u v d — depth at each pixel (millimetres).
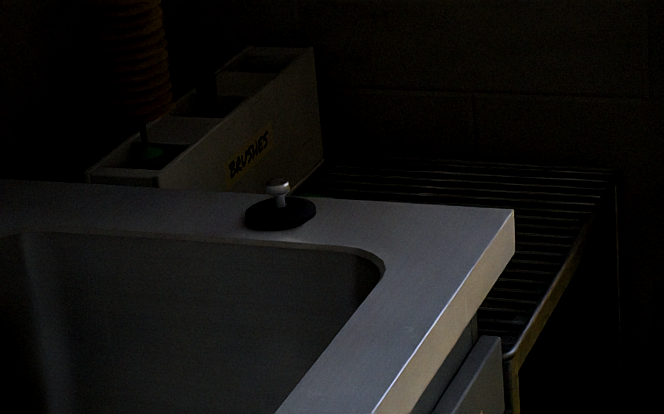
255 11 2067
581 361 2096
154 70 1656
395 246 1408
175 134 1757
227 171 1790
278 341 1470
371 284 1405
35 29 2007
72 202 1559
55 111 2060
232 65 1965
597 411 2115
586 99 1966
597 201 1866
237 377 1498
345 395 1185
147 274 1493
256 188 1863
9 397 1547
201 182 1736
